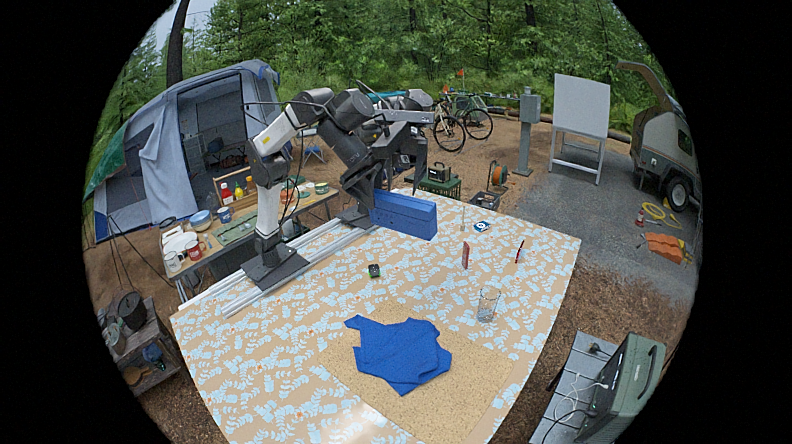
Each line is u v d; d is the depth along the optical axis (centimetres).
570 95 319.6
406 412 49.6
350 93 47.0
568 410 67.7
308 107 49.8
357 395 53.9
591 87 291.0
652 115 332.4
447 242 105.1
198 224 140.4
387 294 83.0
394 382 55.9
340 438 44.5
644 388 39.6
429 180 308.9
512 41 1054.2
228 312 74.2
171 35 477.0
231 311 75.0
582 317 155.2
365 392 54.5
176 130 287.5
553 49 811.1
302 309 78.4
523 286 80.7
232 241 133.7
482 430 43.9
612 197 312.6
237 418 45.4
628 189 336.3
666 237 203.3
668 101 221.0
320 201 172.2
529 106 333.2
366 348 64.5
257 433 43.0
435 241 106.1
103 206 271.7
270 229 80.2
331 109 49.4
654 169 289.2
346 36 1396.0
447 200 136.2
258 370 58.7
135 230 307.5
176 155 298.5
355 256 100.7
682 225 229.1
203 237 140.4
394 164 67.8
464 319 72.2
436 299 79.9
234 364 59.4
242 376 56.4
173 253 114.0
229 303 75.6
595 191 331.0
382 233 113.3
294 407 50.5
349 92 46.9
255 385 54.6
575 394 72.6
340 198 344.0
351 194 58.9
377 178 61.3
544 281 81.3
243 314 75.8
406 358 60.7
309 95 49.1
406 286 85.7
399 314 75.3
